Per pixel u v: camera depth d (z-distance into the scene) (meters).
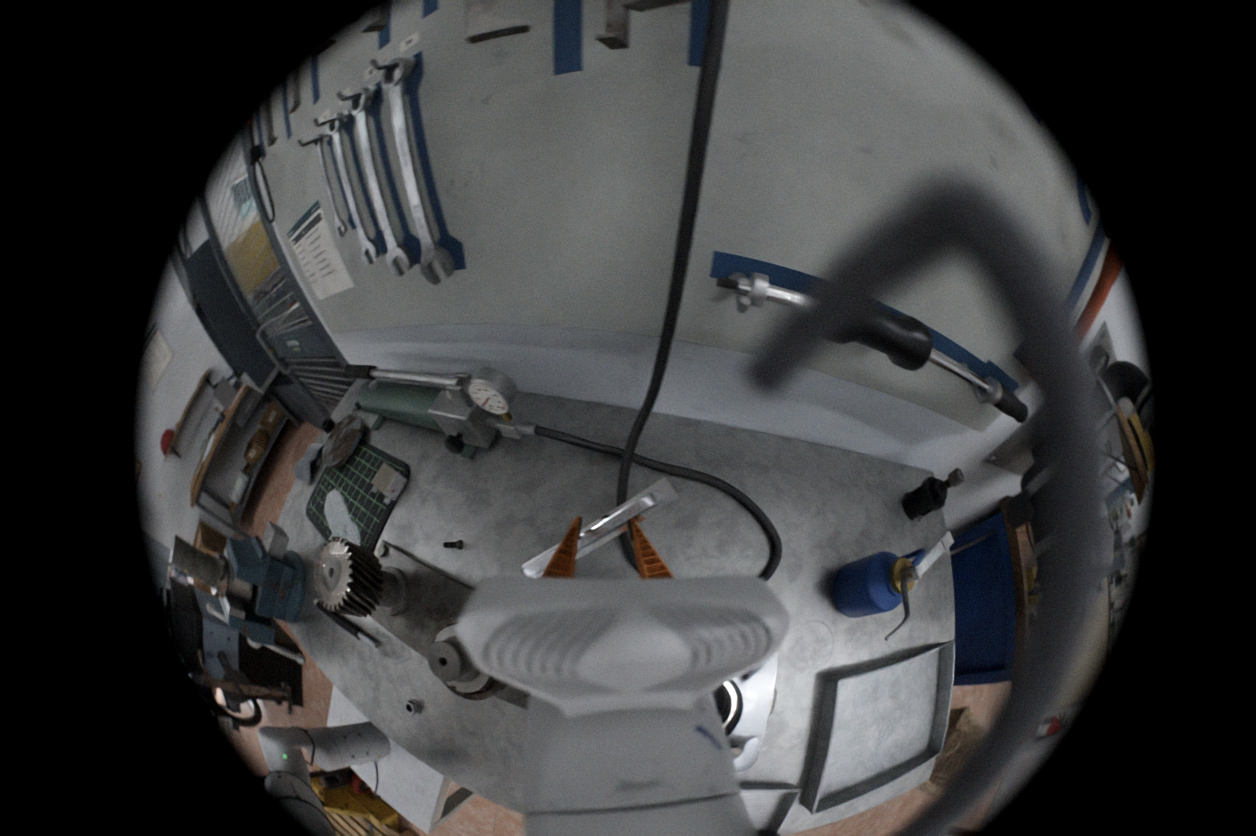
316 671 0.554
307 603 0.228
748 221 0.197
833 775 0.154
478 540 0.347
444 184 0.181
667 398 0.449
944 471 0.415
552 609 0.057
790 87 0.084
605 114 0.133
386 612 0.243
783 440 0.451
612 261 0.258
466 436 0.396
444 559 0.326
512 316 0.337
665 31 0.060
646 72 0.097
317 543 0.296
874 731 0.182
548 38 0.061
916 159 0.084
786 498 0.394
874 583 0.245
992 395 0.178
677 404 0.456
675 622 0.059
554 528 0.364
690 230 0.190
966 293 0.151
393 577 0.266
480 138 0.143
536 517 0.371
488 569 0.327
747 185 0.170
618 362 0.406
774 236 0.202
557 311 0.322
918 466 0.429
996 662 0.231
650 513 0.281
